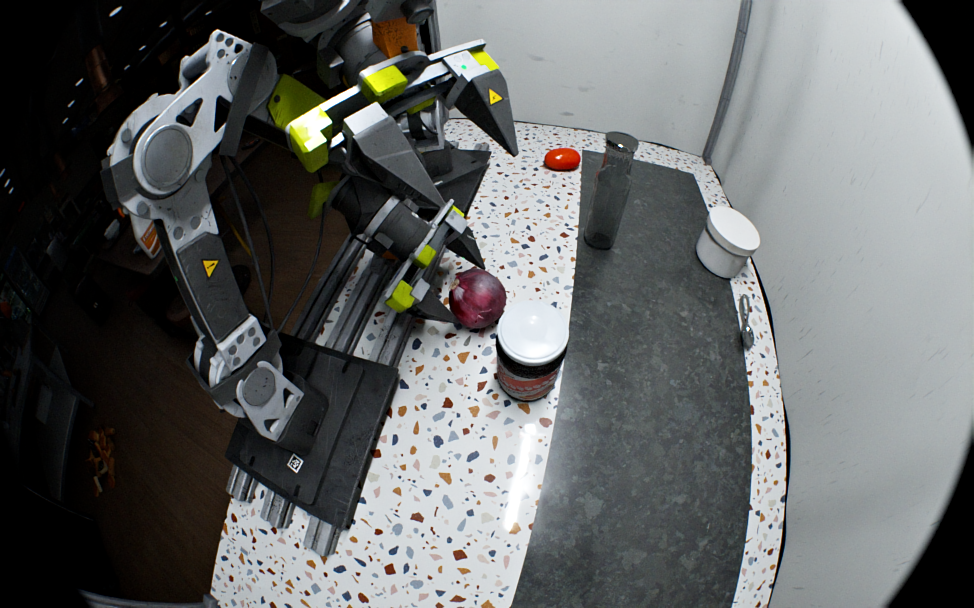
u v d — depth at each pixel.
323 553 0.246
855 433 0.168
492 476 0.331
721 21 0.410
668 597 0.214
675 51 0.531
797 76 0.277
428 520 0.301
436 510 0.308
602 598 0.230
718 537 0.247
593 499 0.305
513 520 0.299
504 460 0.341
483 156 0.638
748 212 0.518
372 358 0.391
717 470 0.300
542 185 0.629
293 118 0.191
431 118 0.473
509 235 0.547
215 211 2.082
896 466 0.079
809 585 0.113
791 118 0.327
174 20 1.346
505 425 0.366
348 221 0.375
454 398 0.389
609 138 0.374
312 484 0.282
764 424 0.321
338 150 0.249
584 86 0.686
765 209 0.448
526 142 0.739
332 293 0.476
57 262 2.088
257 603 0.201
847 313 0.225
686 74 0.566
